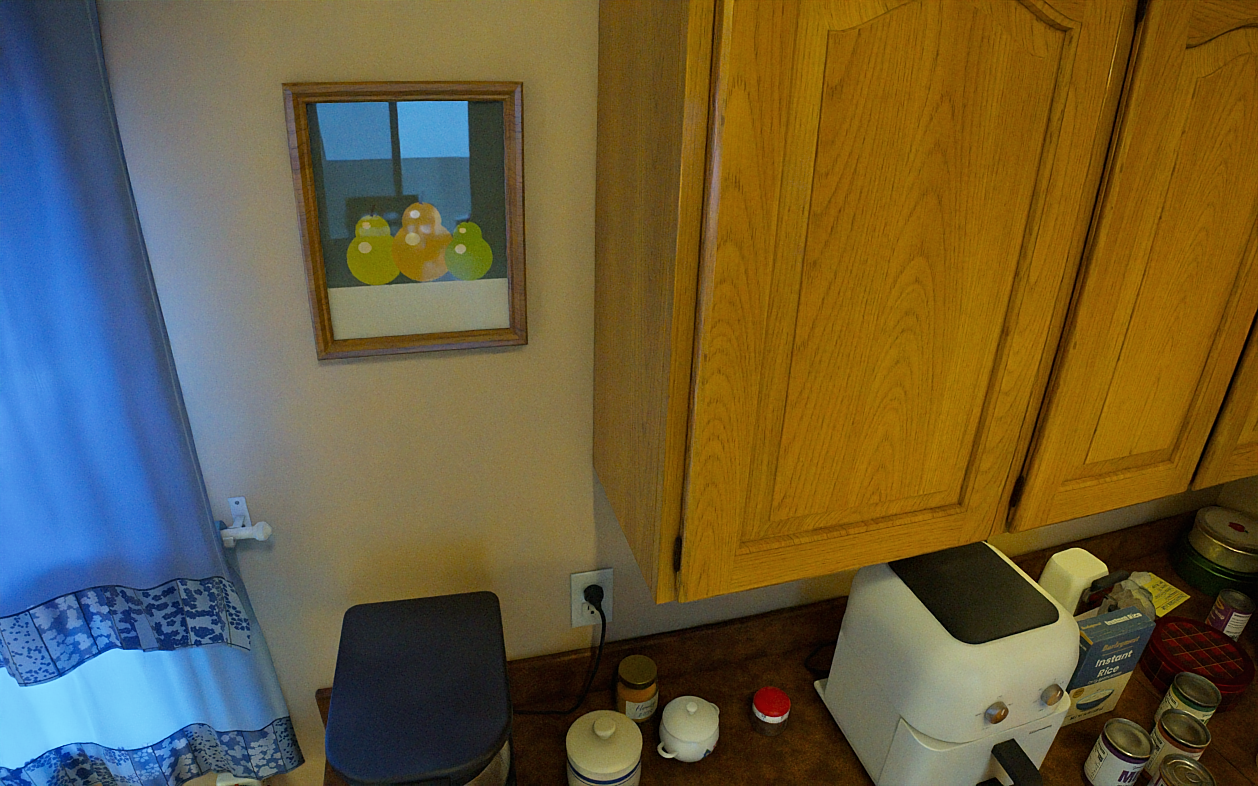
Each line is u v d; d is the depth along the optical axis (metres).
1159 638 1.204
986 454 0.768
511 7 0.735
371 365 0.855
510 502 0.993
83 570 0.760
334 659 1.018
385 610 0.847
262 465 0.863
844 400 0.674
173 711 0.920
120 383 0.690
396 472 0.923
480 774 0.687
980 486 0.787
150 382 0.697
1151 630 1.058
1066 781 1.010
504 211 0.815
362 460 0.902
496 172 0.794
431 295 0.831
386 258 0.797
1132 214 0.690
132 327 0.671
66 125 0.590
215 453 0.839
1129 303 0.750
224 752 0.957
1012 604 0.929
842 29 0.526
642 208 0.665
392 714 0.702
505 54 0.754
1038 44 0.583
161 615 0.801
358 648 0.785
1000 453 0.775
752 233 0.573
